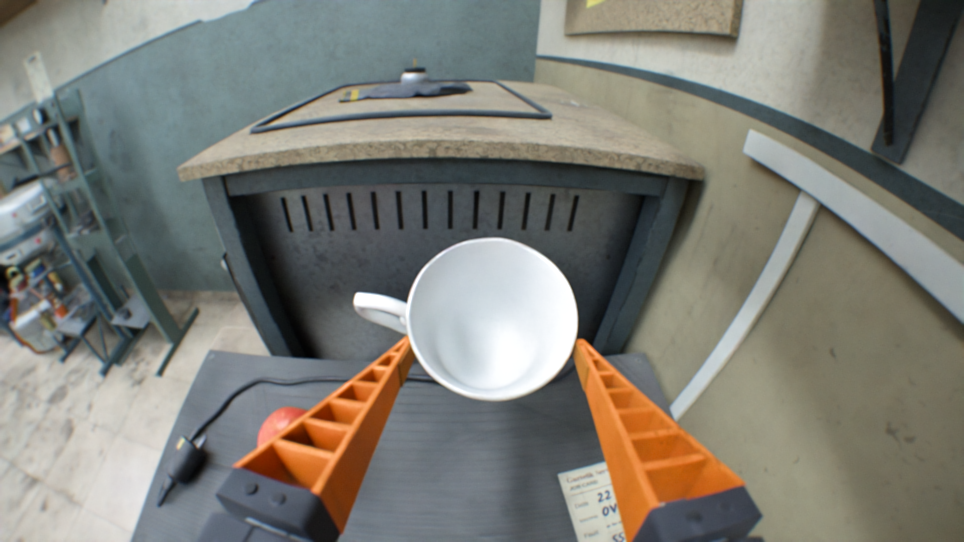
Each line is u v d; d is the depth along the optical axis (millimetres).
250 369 364
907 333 94
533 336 221
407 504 266
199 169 250
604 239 429
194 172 251
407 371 156
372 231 394
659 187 329
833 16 109
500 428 344
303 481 87
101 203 1061
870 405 114
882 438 98
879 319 117
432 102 443
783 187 208
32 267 568
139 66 736
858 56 102
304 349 520
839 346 150
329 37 916
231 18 765
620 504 83
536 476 299
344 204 368
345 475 84
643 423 106
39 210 618
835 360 152
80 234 748
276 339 425
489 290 225
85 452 651
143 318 1110
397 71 1040
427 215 388
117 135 882
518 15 943
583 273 462
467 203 383
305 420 97
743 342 263
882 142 100
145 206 1157
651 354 441
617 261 454
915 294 90
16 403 598
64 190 639
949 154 60
